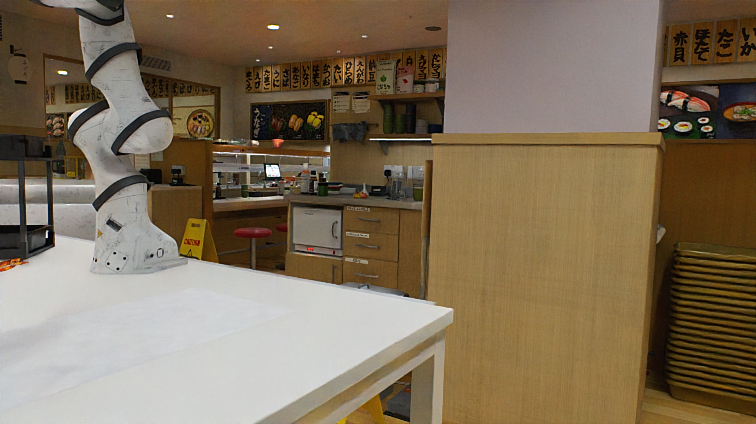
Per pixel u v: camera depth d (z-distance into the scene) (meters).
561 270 1.838
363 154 3.729
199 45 7.545
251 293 1.038
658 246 2.832
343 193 3.658
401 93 3.411
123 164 1.216
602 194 1.753
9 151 1.274
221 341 0.757
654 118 1.953
